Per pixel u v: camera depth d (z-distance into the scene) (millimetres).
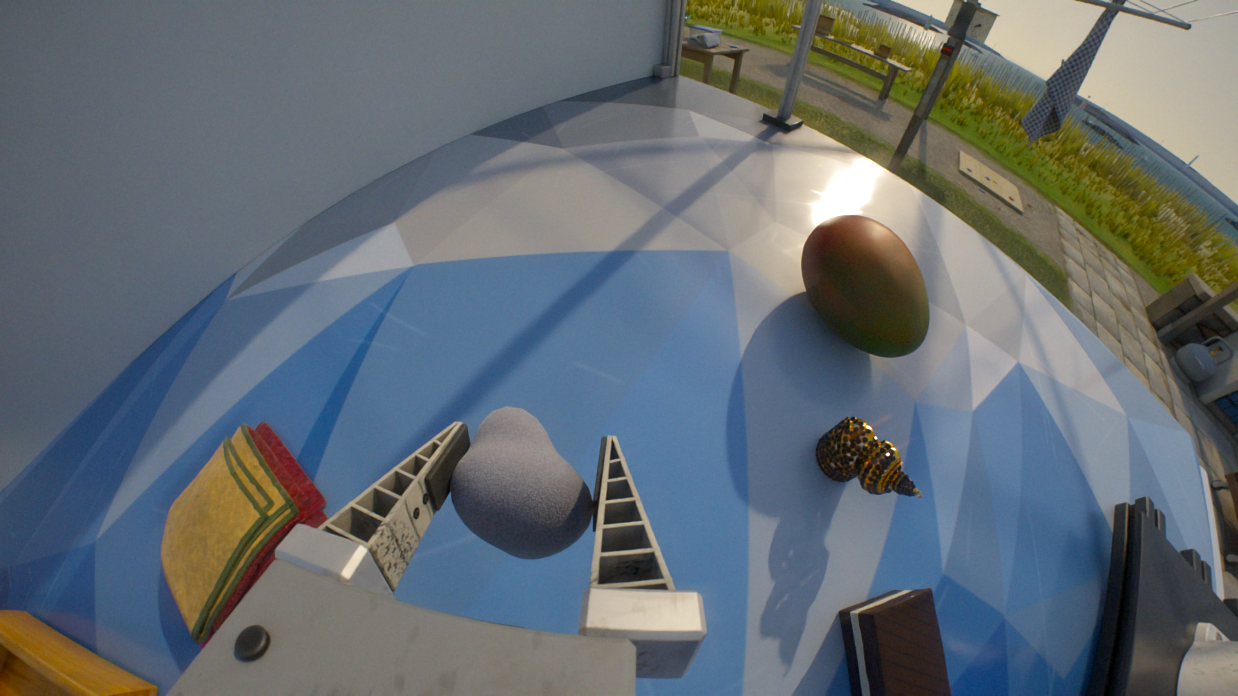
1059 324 345
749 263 366
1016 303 361
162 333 316
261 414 265
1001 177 2327
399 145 460
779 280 355
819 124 2365
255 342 310
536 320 324
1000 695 142
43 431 200
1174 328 1245
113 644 126
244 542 171
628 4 525
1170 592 116
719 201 424
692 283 349
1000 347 318
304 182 386
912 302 234
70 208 162
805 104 2603
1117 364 308
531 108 577
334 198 436
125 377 277
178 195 258
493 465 111
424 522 100
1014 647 159
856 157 530
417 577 209
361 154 426
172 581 144
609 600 66
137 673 122
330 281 355
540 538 109
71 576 142
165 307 306
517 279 350
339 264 370
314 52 286
